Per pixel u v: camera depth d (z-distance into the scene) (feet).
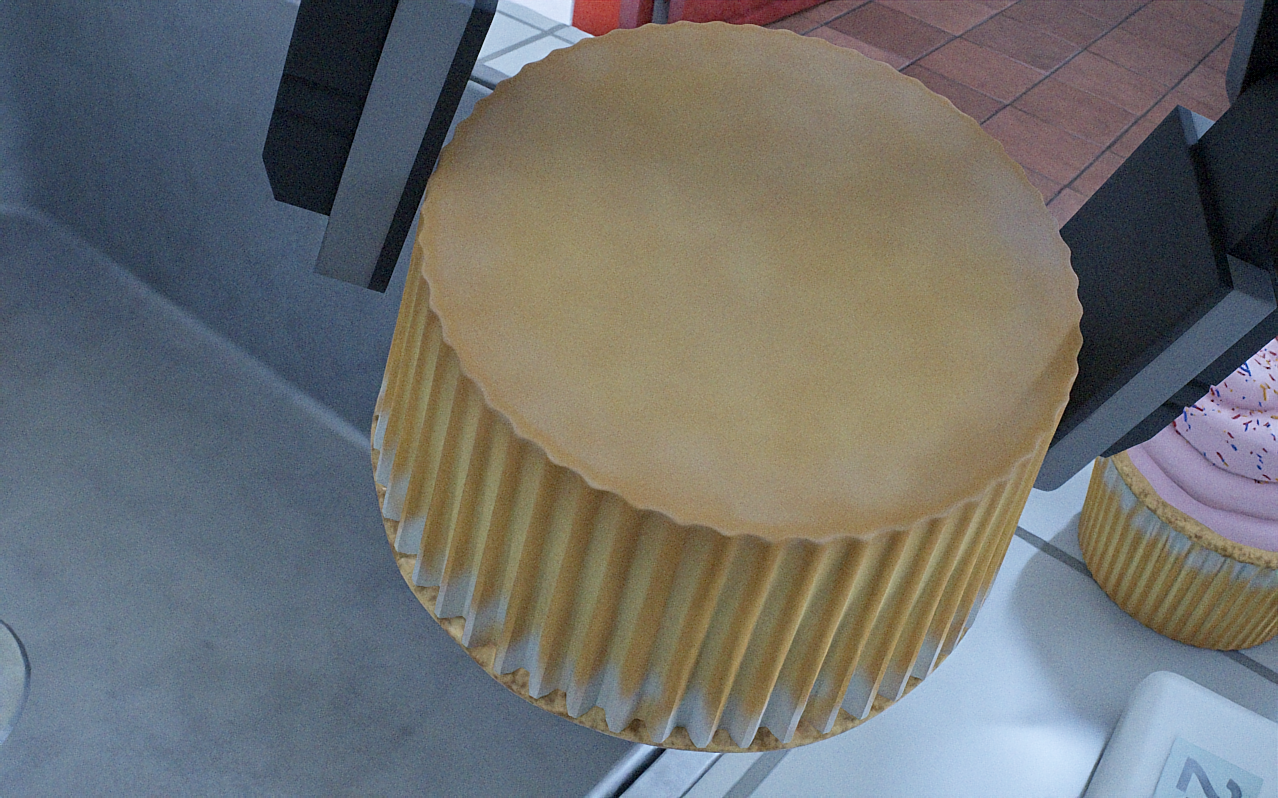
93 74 1.865
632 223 0.354
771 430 0.323
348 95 0.352
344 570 1.662
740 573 0.319
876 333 0.344
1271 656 0.919
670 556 0.316
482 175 0.357
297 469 1.786
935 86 8.275
